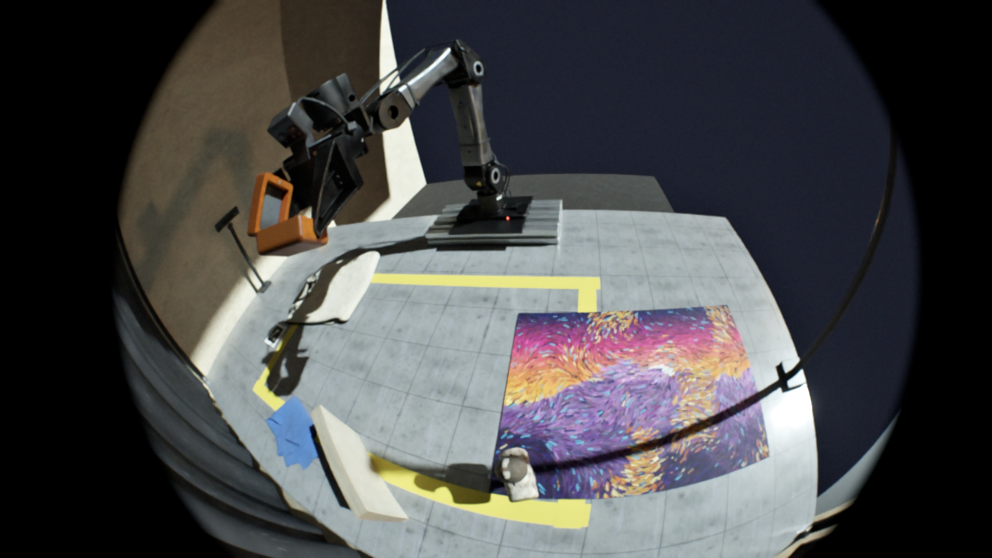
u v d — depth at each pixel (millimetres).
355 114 307
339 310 560
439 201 2742
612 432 324
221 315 562
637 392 363
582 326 476
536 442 332
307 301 628
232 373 435
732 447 246
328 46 1276
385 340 509
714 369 354
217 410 373
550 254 645
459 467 313
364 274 670
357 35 1525
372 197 2319
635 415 336
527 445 330
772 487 158
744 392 303
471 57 445
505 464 200
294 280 744
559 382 401
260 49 434
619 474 274
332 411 383
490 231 668
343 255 800
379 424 368
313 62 1212
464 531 234
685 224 671
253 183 692
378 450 331
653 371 383
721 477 219
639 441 304
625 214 740
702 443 271
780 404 257
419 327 527
